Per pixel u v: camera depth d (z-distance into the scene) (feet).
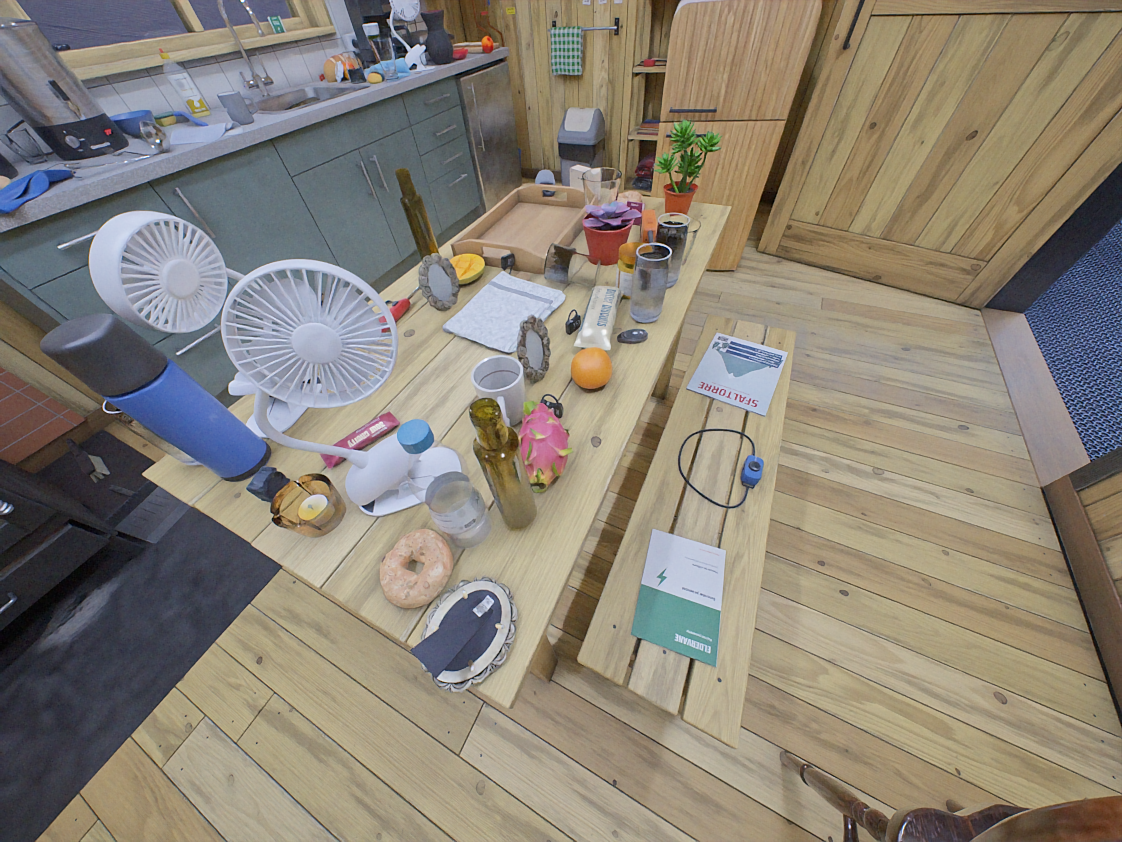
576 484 1.776
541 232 3.424
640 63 7.842
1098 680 3.091
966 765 2.816
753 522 2.605
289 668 3.507
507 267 2.959
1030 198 5.092
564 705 3.199
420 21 8.223
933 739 2.918
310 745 3.140
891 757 2.870
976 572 3.648
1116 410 4.744
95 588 4.108
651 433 4.964
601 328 2.285
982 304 6.023
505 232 3.472
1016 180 5.074
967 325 5.903
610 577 2.434
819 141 6.069
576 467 1.836
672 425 3.187
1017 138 4.862
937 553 3.781
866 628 3.414
